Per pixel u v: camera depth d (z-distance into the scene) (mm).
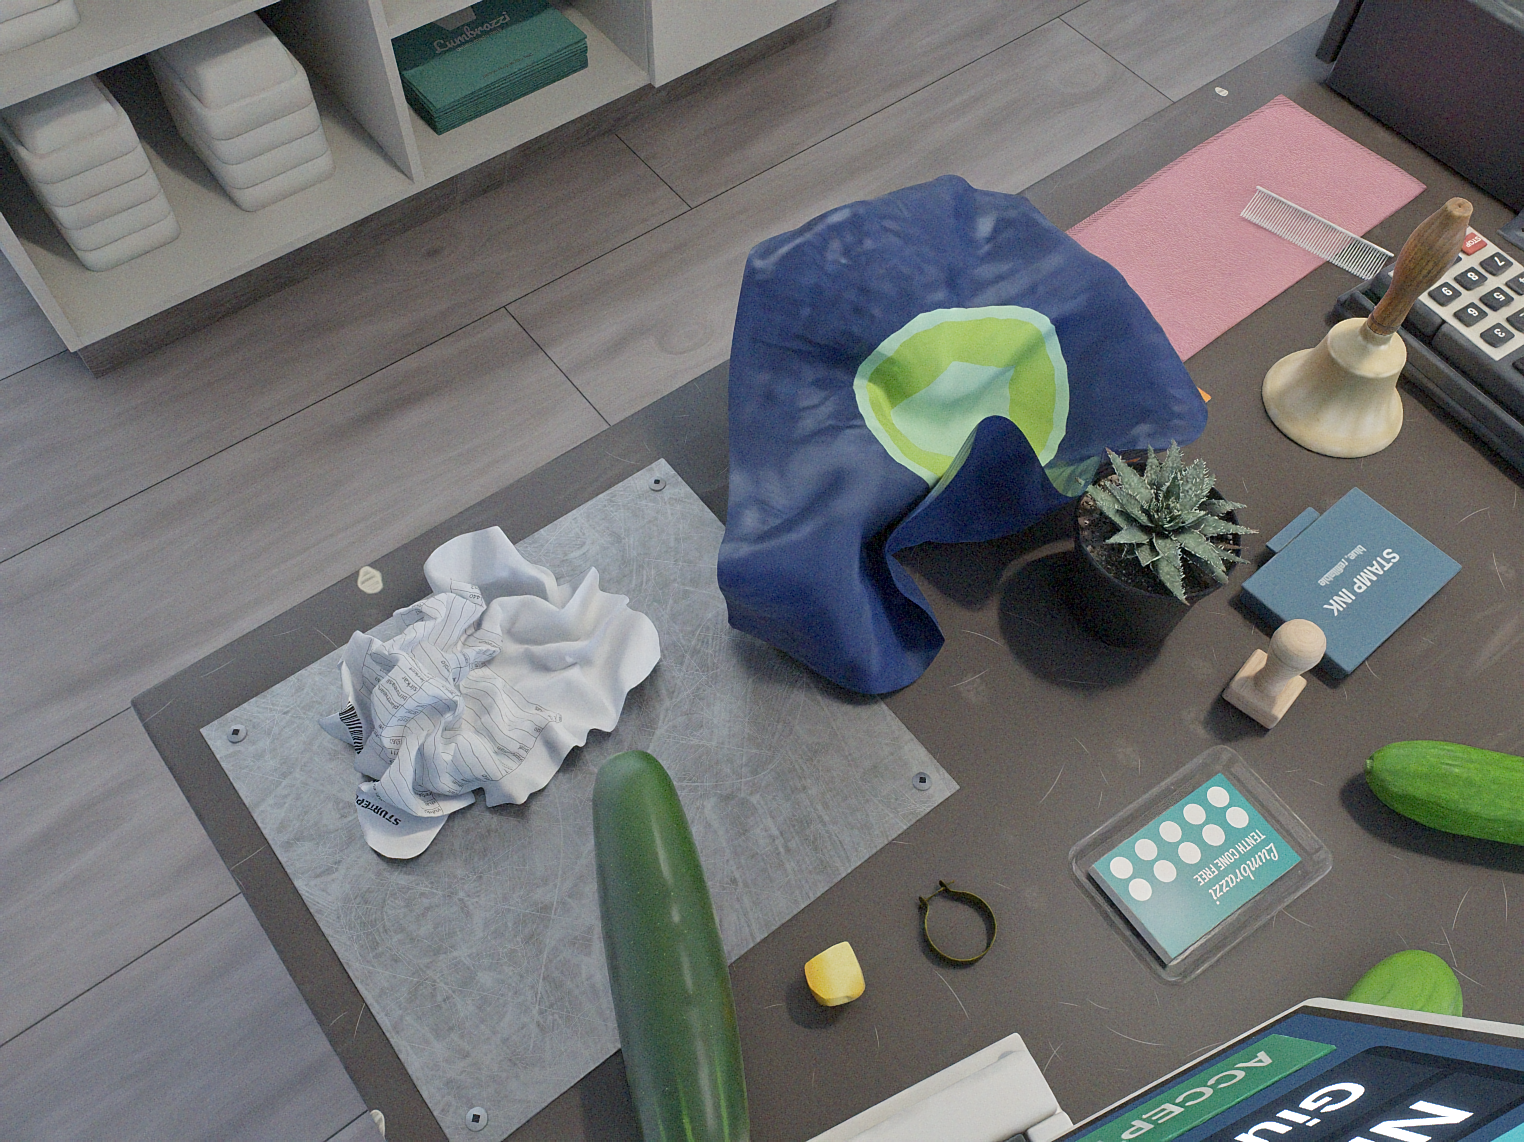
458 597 683
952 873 653
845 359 723
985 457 687
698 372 2008
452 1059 601
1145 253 875
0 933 1544
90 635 1748
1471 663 723
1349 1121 330
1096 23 2465
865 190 2223
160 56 1890
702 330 2052
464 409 1959
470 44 2112
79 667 1723
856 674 684
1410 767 648
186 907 1563
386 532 1843
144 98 2102
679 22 2104
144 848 1599
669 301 2082
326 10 1925
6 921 1551
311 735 682
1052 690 708
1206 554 657
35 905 1561
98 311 1871
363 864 647
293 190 1993
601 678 699
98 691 1706
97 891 1571
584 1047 605
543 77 2129
